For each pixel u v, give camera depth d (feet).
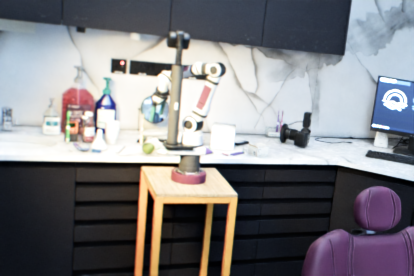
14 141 11.538
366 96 15.466
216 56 13.488
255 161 12.411
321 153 13.625
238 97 13.969
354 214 8.417
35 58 11.917
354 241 8.366
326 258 8.007
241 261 13.086
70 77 12.288
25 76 11.925
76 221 11.319
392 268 8.586
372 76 15.385
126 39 12.563
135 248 11.854
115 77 12.669
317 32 13.165
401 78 15.784
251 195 12.651
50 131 11.778
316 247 8.000
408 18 15.393
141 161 11.382
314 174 13.183
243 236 12.944
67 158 10.787
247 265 13.058
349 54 14.930
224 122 13.983
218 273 12.802
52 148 11.035
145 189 11.357
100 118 12.388
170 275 12.332
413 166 13.750
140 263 11.704
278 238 13.220
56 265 11.271
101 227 11.450
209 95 10.485
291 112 14.662
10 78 11.819
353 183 13.364
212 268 12.708
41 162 10.774
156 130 13.193
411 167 13.636
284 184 13.042
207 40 12.164
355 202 8.416
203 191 10.513
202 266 12.245
